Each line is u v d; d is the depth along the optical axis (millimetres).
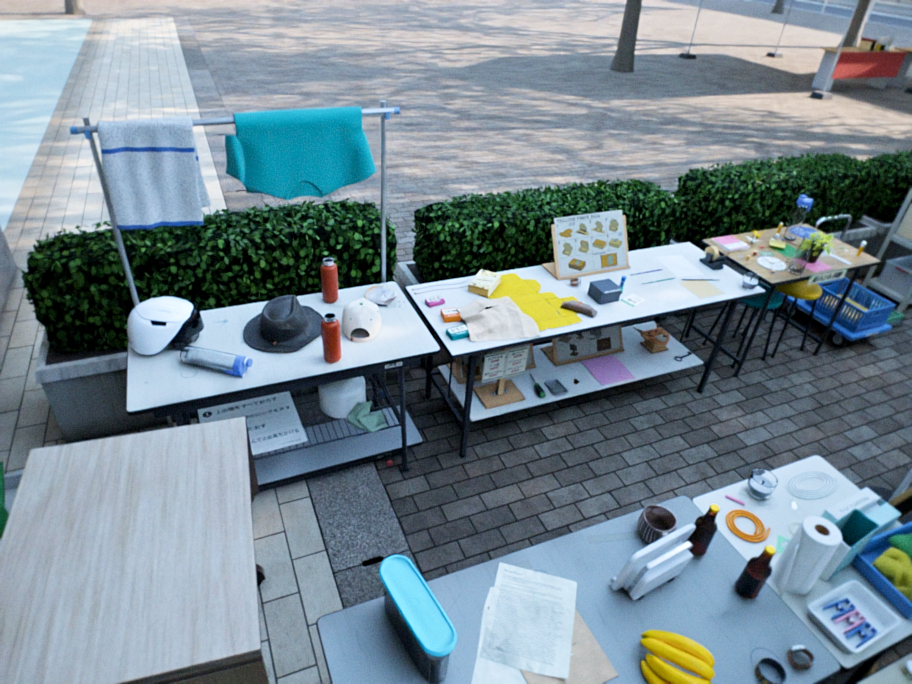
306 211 3043
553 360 3337
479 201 3462
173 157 2215
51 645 1311
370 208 3197
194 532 1573
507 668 1440
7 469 2795
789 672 1461
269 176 2373
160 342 2309
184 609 1399
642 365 3361
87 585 1433
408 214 5416
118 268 2627
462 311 2754
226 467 1762
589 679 1425
